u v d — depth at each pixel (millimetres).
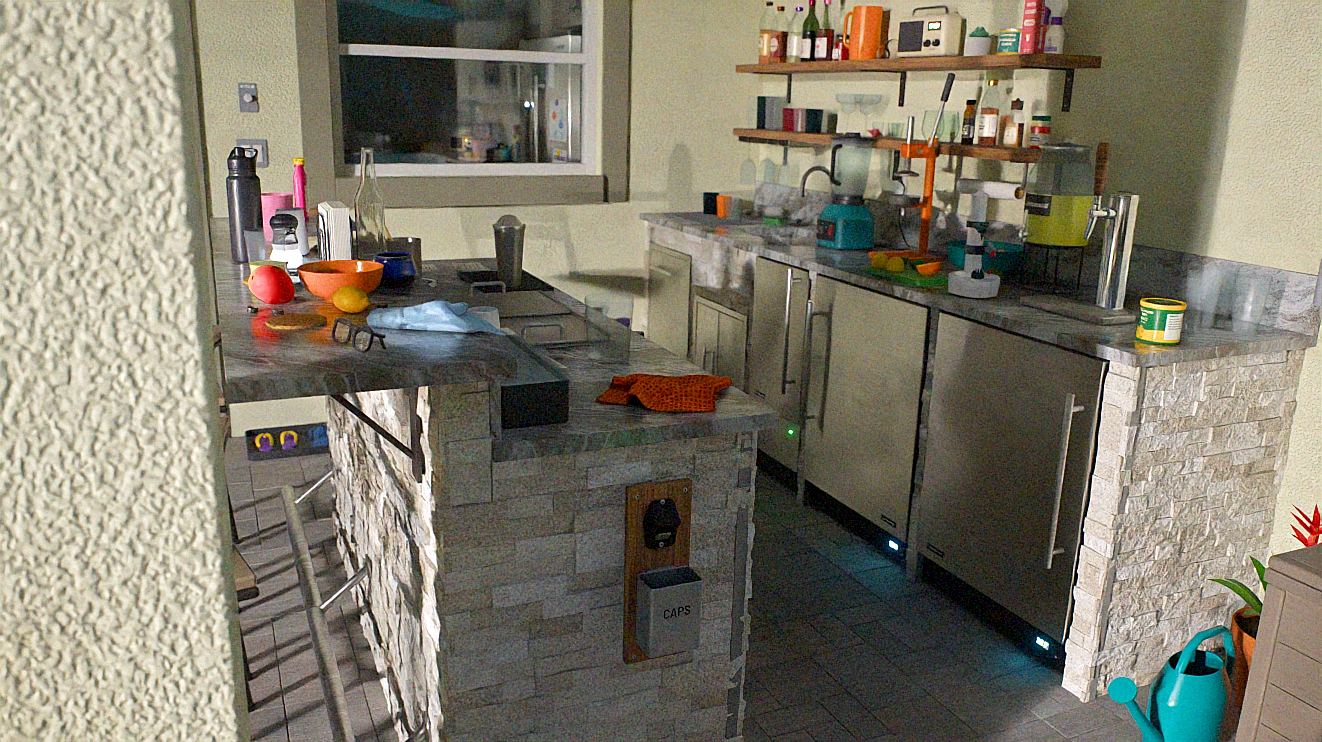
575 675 1768
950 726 2433
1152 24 2908
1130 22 2976
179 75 794
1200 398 2443
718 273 4213
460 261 3306
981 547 2841
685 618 1715
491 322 2031
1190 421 2451
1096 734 2414
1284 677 2007
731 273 4101
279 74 4051
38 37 748
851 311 3330
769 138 4486
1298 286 2554
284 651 2682
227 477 3870
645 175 4807
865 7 3921
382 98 9110
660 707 1874
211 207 4067
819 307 3504
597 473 1694
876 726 2427
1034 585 2662
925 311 2982
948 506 2958
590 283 4826
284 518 3515
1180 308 2367
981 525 2833
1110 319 2584
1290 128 2561
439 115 9669
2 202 764
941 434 2961
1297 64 2530
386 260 2002
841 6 4296
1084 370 2449
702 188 4946
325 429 4371
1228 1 2686
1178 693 2269
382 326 1679
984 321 2724
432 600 1745
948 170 3765
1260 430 2563
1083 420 2464
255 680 2545
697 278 4399
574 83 5155
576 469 1681
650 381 1859
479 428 1591
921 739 2381
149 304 824
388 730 2361
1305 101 2520
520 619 1698
